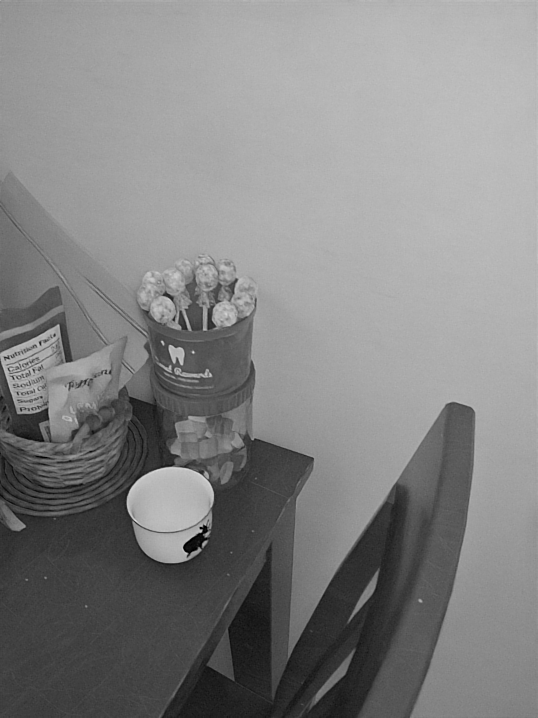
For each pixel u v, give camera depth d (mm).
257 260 747
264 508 765
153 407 898
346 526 919
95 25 677
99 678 608
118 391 800
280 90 633
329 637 729
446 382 727
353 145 631
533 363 672
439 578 415
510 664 928
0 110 787
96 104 727
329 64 601
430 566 422
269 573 844
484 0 525
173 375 690
